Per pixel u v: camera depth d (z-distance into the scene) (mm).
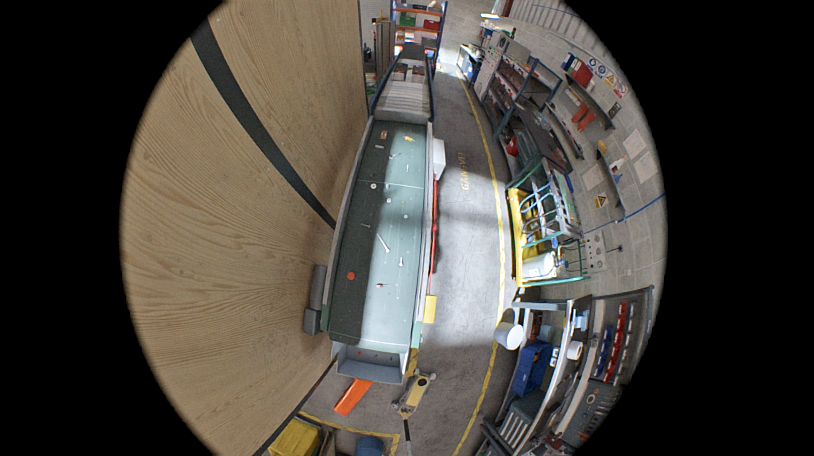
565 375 408
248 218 326
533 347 1038
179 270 94
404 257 753
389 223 799
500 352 1293
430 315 718
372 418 1048
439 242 1666
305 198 639
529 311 1256
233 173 241
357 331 648
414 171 894
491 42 1340
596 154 540
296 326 603
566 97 693
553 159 1063
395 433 964
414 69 1276
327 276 710
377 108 1096
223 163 200
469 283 1545
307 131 530
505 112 1733
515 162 1786
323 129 653
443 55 3289
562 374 423
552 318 1128
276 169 414
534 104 1295
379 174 882
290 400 404
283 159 435
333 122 732
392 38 1482
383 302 692
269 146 349
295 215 582
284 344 484
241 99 175
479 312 1452
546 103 1043
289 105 368
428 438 916
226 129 174
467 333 1388
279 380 382
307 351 685
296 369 537
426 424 1014
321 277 746
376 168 894
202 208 162
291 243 573
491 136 2251
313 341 775
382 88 1278
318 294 719
